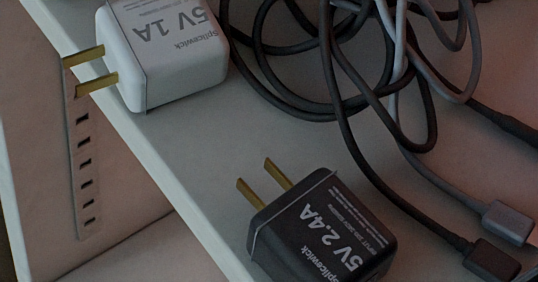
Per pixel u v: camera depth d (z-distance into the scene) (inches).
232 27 18.75
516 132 18.23
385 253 16.23
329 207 16.43
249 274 16.97
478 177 18.04
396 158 18.07
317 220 16.31
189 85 17.89
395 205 17.69
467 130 18.41
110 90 18.19
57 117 25.92
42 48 23.52
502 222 17.44
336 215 16.37
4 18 21.99
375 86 17.74
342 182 16.71
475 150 18.25
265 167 17.28
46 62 23.99
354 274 16.01
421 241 17.45
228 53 17.74
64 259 31.87
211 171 17.68
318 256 16.06
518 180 18.07
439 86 17.83
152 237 33.35
